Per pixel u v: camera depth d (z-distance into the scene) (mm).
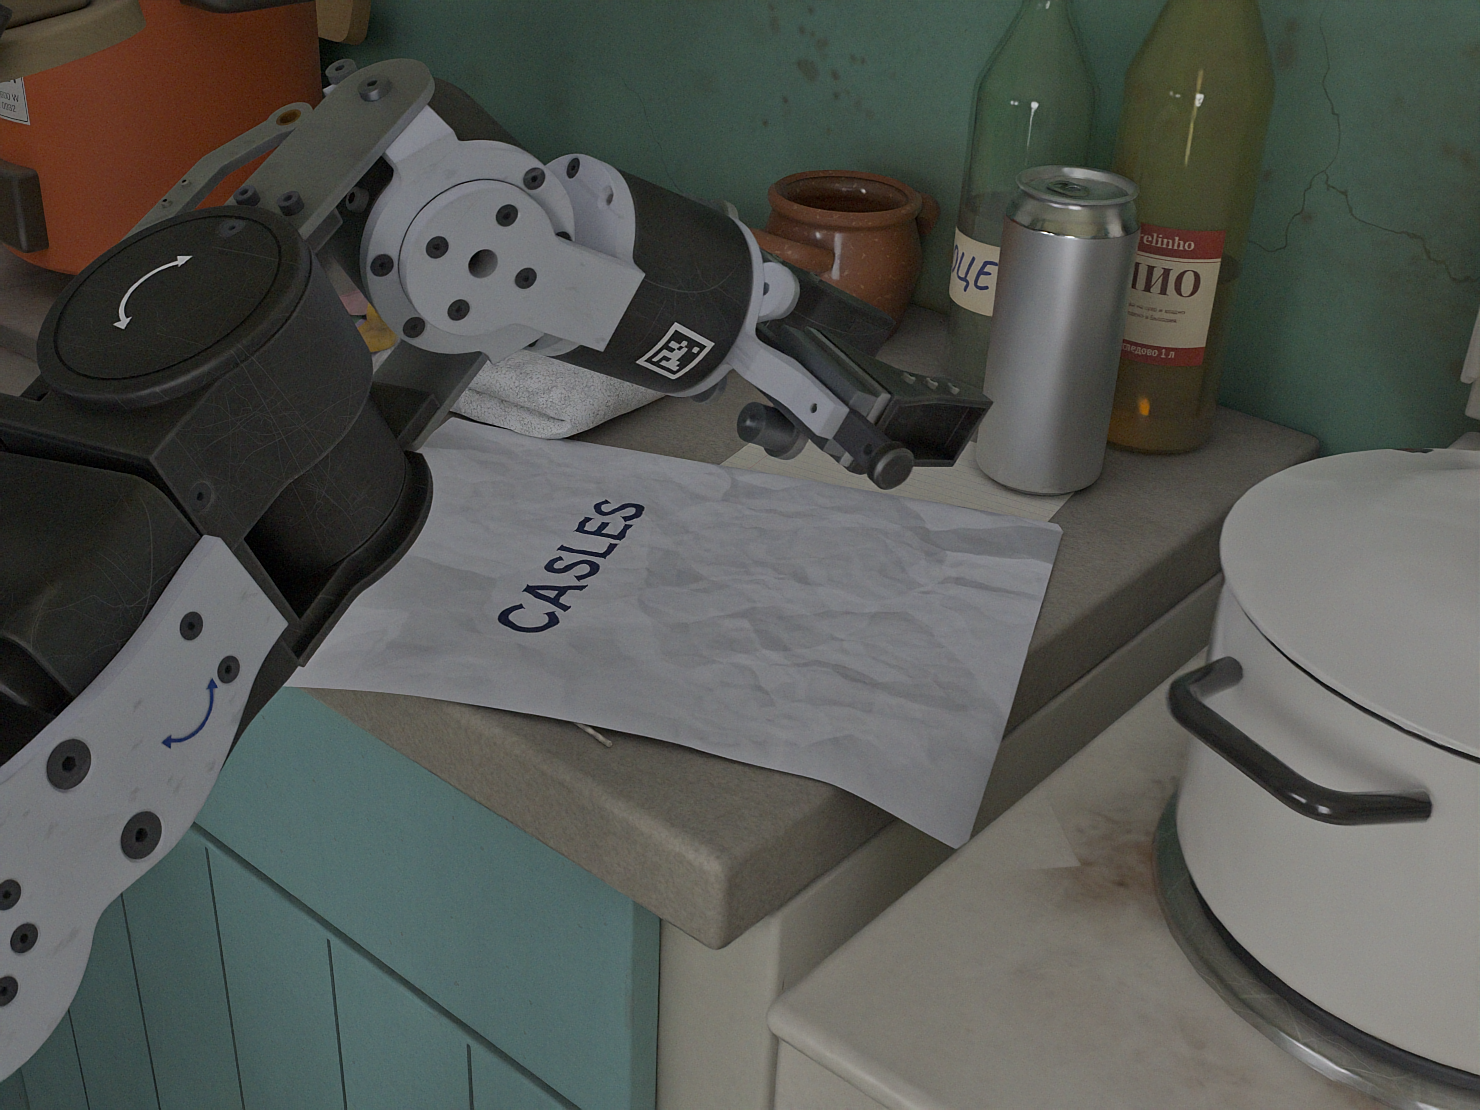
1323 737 459
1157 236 872
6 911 322
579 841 667
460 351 441
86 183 1007
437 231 412
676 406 960
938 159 1078
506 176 419
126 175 1005
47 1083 1268
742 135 1176
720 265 479
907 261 1025
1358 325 935
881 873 717
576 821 664
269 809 866
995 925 536
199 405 354
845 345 507
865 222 998
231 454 364
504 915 752
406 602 755
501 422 918
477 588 771
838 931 705
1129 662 853
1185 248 871
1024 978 515
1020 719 773
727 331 485
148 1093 1131
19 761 322
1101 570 817
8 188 1008
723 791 652
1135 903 548
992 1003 506
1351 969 473
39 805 325
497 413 919
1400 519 503
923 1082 477
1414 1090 475
